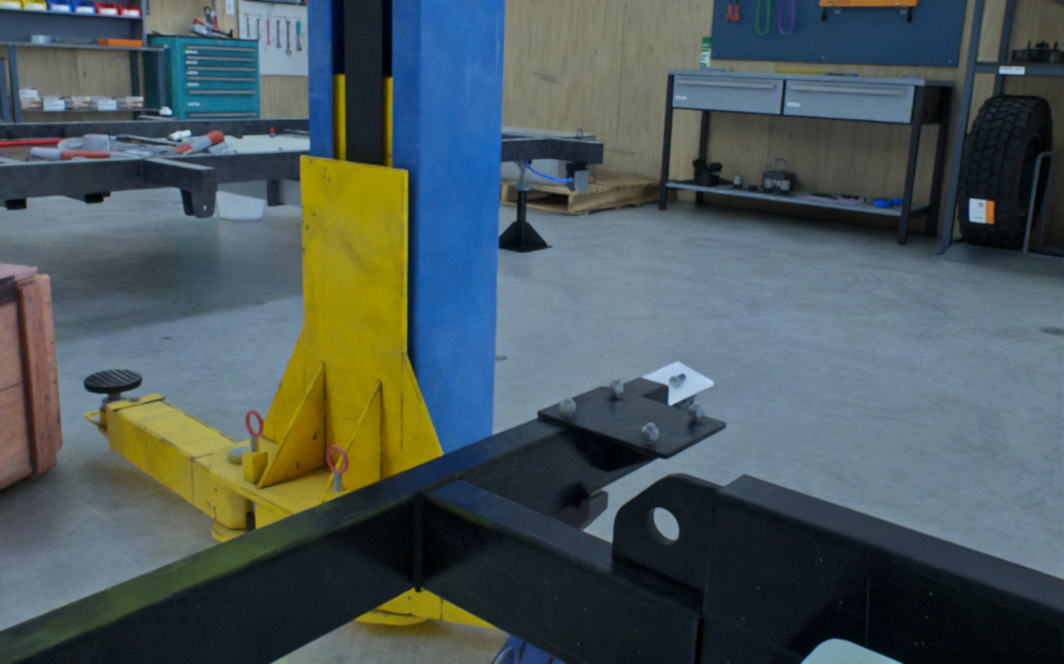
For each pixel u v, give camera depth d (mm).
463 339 1658
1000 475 2226
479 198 1625
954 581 580
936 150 5525
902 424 2529
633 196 6294
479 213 1632
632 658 750
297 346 1742
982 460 2310
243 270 4000
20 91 6362
